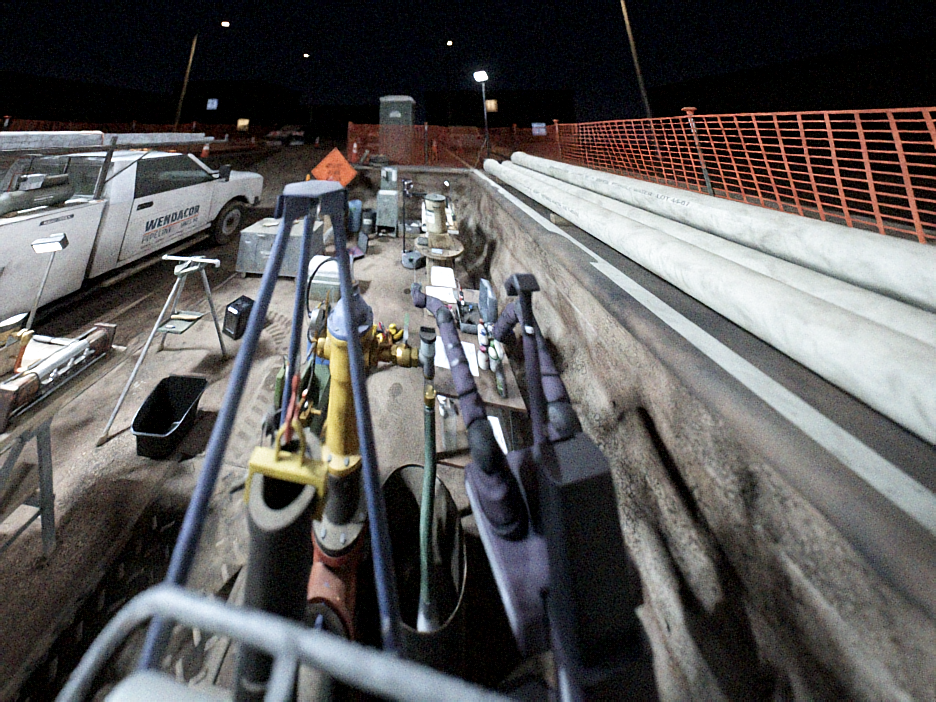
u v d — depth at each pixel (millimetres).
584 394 1675
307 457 861
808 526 800
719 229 1610
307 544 753
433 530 1411
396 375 2334
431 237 3402
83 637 1197
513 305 1386
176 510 1547
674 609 1031
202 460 1759
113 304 3262
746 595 905
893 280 1053
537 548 824
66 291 2758
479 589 1310
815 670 772
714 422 1034
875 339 861
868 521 704
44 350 1664
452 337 1171
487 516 878
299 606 716
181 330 2334
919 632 633
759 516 893
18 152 2489
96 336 1594
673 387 1185
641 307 1445
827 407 971
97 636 1198
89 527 1499
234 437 1882
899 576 650
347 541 1163
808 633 787
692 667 957
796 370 1113
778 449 852
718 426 1021
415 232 5225
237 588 1304
